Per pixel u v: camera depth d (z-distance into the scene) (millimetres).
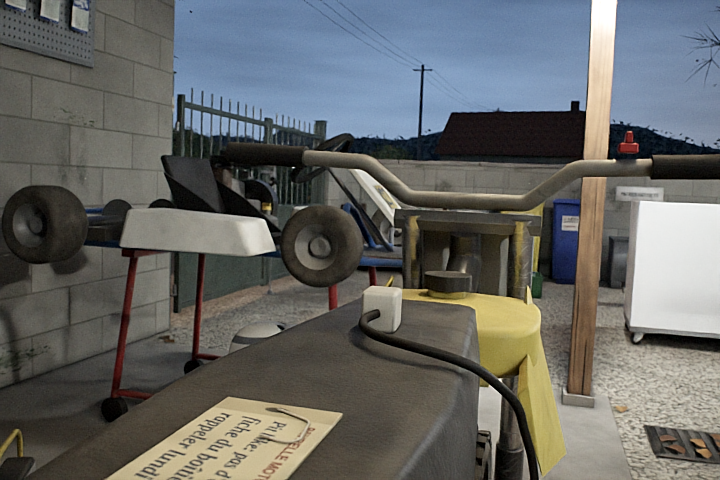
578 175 809
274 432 252
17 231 2148
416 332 438
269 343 393
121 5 3400
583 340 2860
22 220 2159
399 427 266
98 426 2414
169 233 2049
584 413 2781
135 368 3188
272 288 5839
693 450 2387
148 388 2890
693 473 2189
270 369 338
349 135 2413
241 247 1979
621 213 7153
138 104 3607
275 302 5153
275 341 398
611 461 2276
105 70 3317
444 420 284
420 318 485
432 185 7738
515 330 637
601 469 2206
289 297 5408
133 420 262
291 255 1935
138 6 3542
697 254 3917
